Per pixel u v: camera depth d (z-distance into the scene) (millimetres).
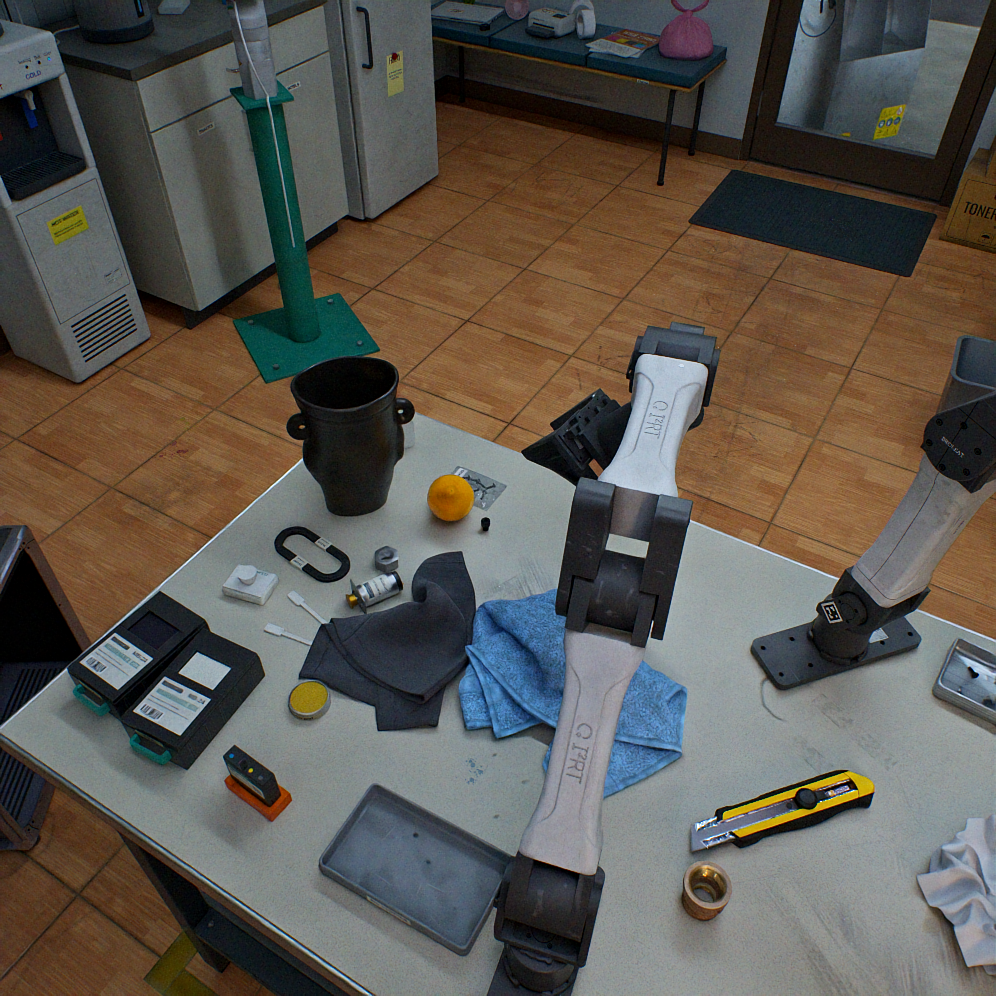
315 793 940
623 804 932
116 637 1029
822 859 890
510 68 4240
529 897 725
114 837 1726
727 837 890
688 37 3473
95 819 1753
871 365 2836
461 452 1330
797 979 811
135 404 2691
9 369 2818
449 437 1355
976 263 3294
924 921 848
